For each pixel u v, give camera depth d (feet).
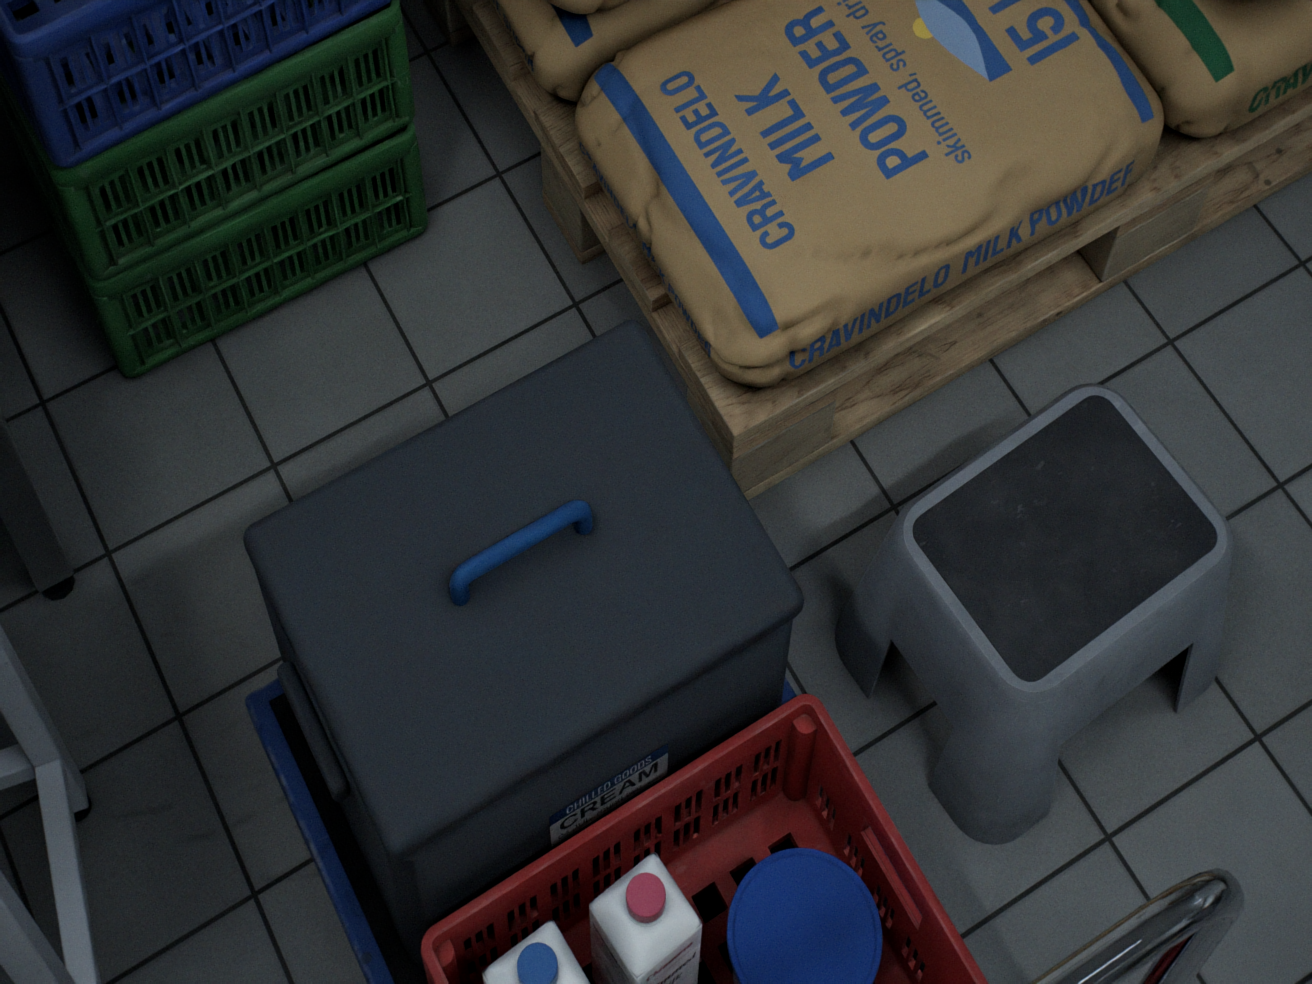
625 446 5.525
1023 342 7.525
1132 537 6.299
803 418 6.950
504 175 7.861
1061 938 6.432
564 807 5.388
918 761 6.709
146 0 6.093
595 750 5.229
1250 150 7.883
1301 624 6.982
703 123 6.820
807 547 7.090
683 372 6.990
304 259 7.424
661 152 6.792
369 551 5.355
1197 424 7.364
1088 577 6.228
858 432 7.288
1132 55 7.235
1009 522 6.317
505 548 5.226
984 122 6.852
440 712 5.135
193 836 6.543
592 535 5.389
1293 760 6.740
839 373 6.877
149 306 7.484
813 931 5.457
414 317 7.532
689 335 7.029
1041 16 7.071
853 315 6.638
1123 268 7.576
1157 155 7.351
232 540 7.065
